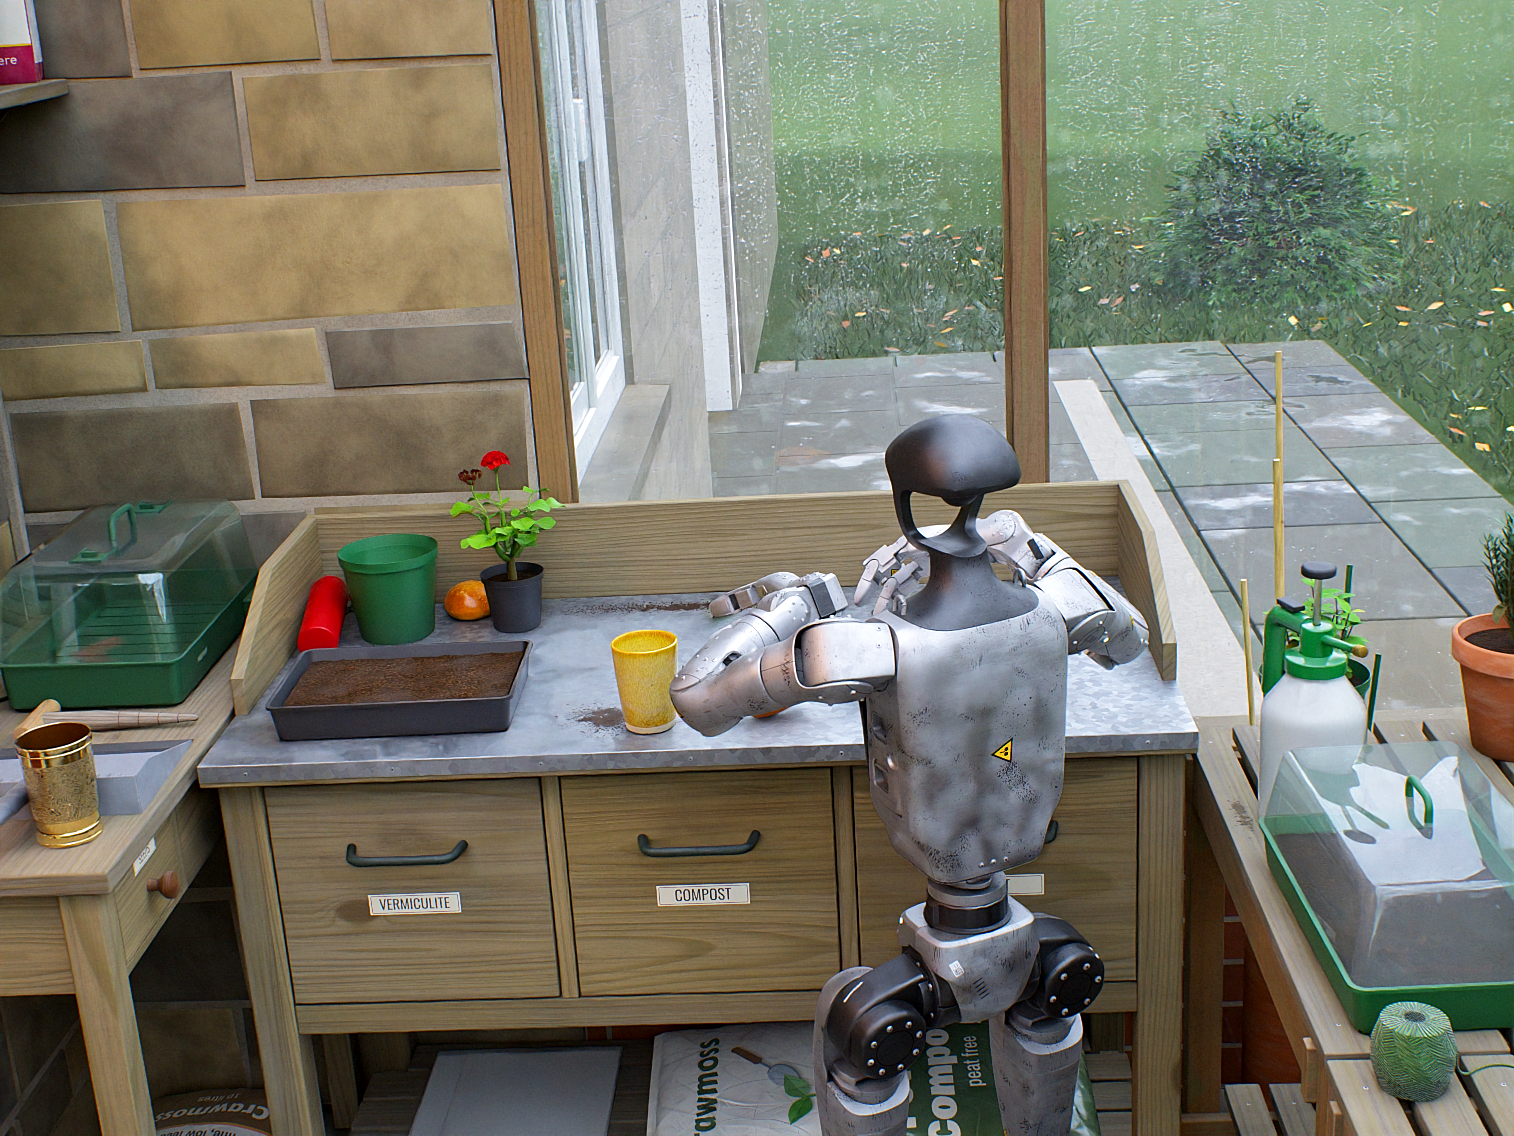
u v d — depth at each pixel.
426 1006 2.490
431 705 2.388
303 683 2.502
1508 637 2.371
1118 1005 2.447
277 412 2.847
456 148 2.712
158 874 2.306
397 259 2.769
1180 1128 2.631
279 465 2.875
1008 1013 2.256
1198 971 2.566
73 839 2.160
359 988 2.483
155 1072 3.210
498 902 2.435
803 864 2.401
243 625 2.807
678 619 2.763
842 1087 2.142
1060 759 2.056
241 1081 3.212
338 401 2.840
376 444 2.855
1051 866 2.387
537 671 2.599
